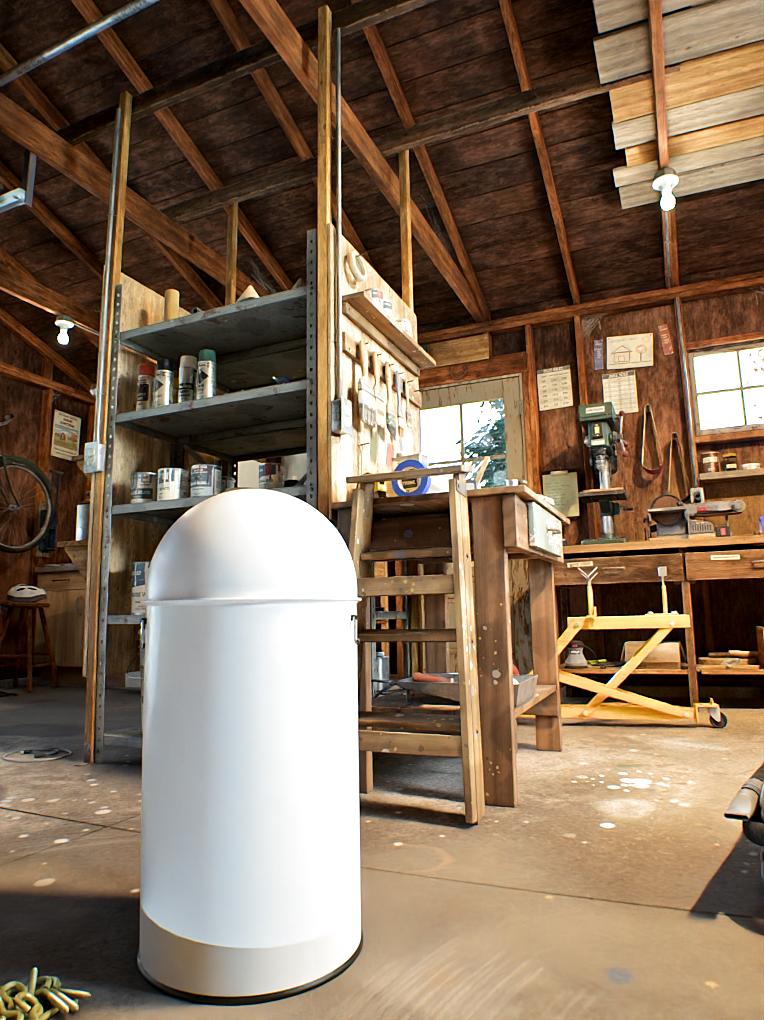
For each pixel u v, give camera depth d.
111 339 2.571
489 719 1.788
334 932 0.937
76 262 4.628
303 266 4.457
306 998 0.873
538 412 4.418
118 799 1.865
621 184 3.297
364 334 2.402
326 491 2.083
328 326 2.163
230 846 0.891
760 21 2.329
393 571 4.682
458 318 4.739
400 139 3.010
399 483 2.056
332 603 1.012
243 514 1.001
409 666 2.700
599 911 1.113
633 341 4.227
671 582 3.953
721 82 2.625
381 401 2.357
